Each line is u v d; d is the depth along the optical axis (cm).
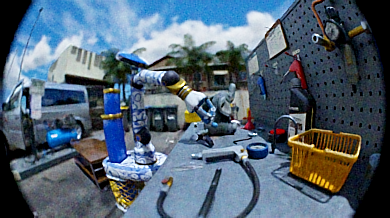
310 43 27.6
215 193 19.0
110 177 63.6
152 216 12.9
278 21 41.1
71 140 183.3
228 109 62.0
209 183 22.6
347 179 6.3
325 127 23.8
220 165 30.4
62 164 124.5
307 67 31.5
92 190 96.7
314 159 12.9
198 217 12.2
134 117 71.0
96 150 134.2
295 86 31.3
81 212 52.6
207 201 15.5
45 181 55.1
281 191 15.0
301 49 32.5
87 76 895.4
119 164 65.8
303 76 33.6
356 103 10.3
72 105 267.9
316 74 28.5
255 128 69.8
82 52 849.5
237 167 28.1
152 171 65.5
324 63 22.0
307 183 13.6
